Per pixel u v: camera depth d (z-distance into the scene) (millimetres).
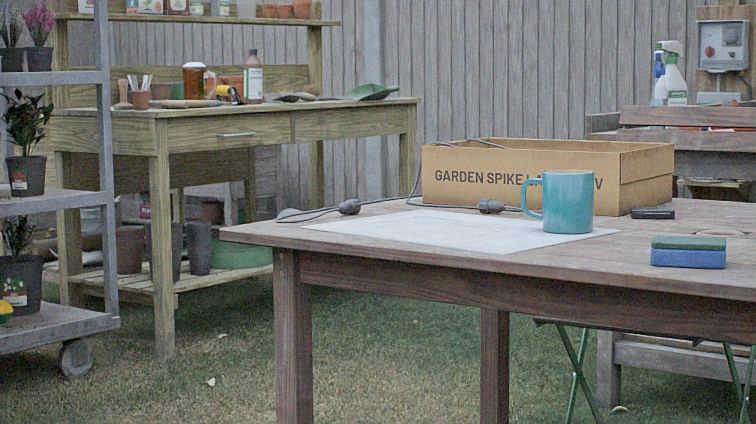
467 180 2150
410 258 1668
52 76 3470
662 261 1494
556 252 1626
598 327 2325
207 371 3759
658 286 1438
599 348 3298
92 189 4567
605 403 3305
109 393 3513
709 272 1454
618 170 1978
